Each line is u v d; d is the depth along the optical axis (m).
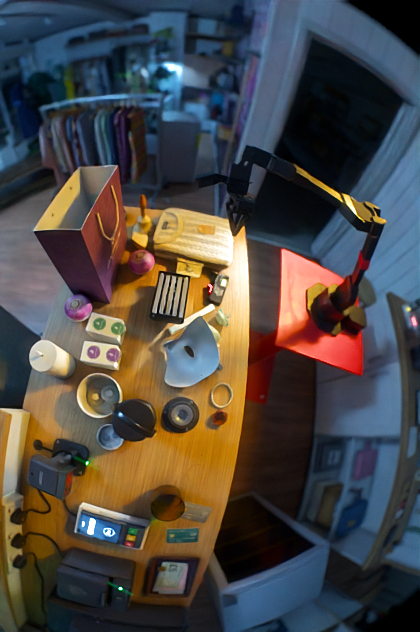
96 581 0.219
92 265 0.449
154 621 0.162
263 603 0.226
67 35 1.064
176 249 0.645
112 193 0.460
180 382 0.523
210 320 0.610
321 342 0.589
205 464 0.459
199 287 0.651
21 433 0.445
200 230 0.674
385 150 0.602
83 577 0.222
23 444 0.450
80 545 0.345
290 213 2.208
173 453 0.471
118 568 0.284
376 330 0.822
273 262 1.858
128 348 0.574
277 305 1.676
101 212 0.423
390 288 0.942
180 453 0.472
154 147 2.483
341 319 0.567
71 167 1.744
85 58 1.629
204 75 1.901
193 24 0.974
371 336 0.859
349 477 0.715
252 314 1.637
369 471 0.664
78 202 0.502
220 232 0.677
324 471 1.022
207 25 0.950
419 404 0.463
